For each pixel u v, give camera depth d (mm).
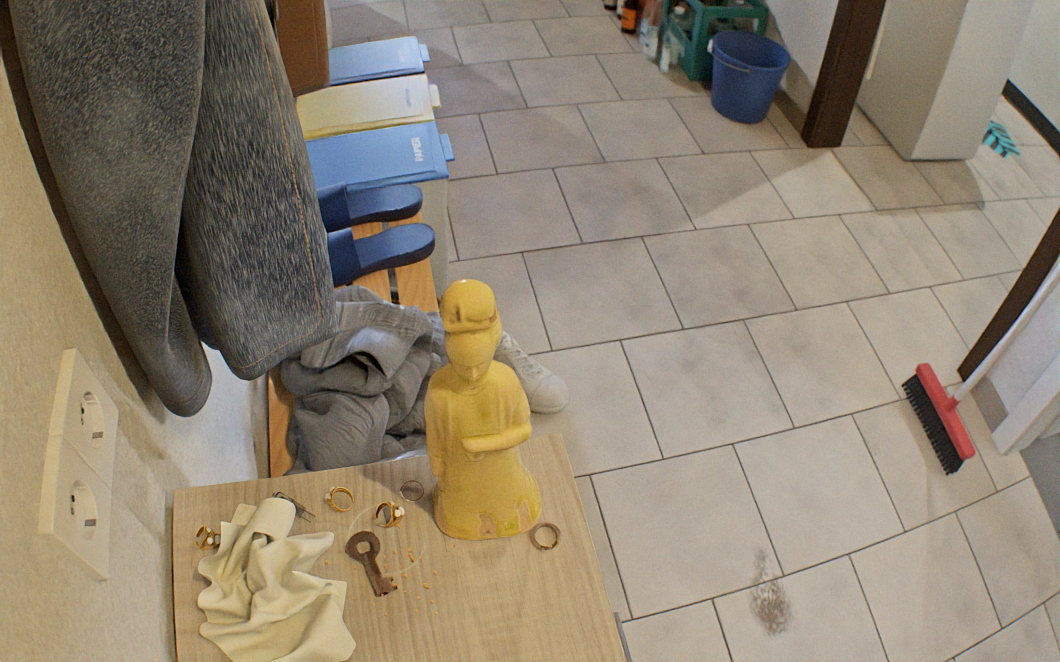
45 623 316
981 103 2122
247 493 581
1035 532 1414
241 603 503
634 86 2540
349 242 1199
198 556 540
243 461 895
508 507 543
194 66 348
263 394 1099
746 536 1459
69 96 330
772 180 2219
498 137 2310
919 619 1307
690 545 1449
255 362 535
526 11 2922
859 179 2256
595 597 534
